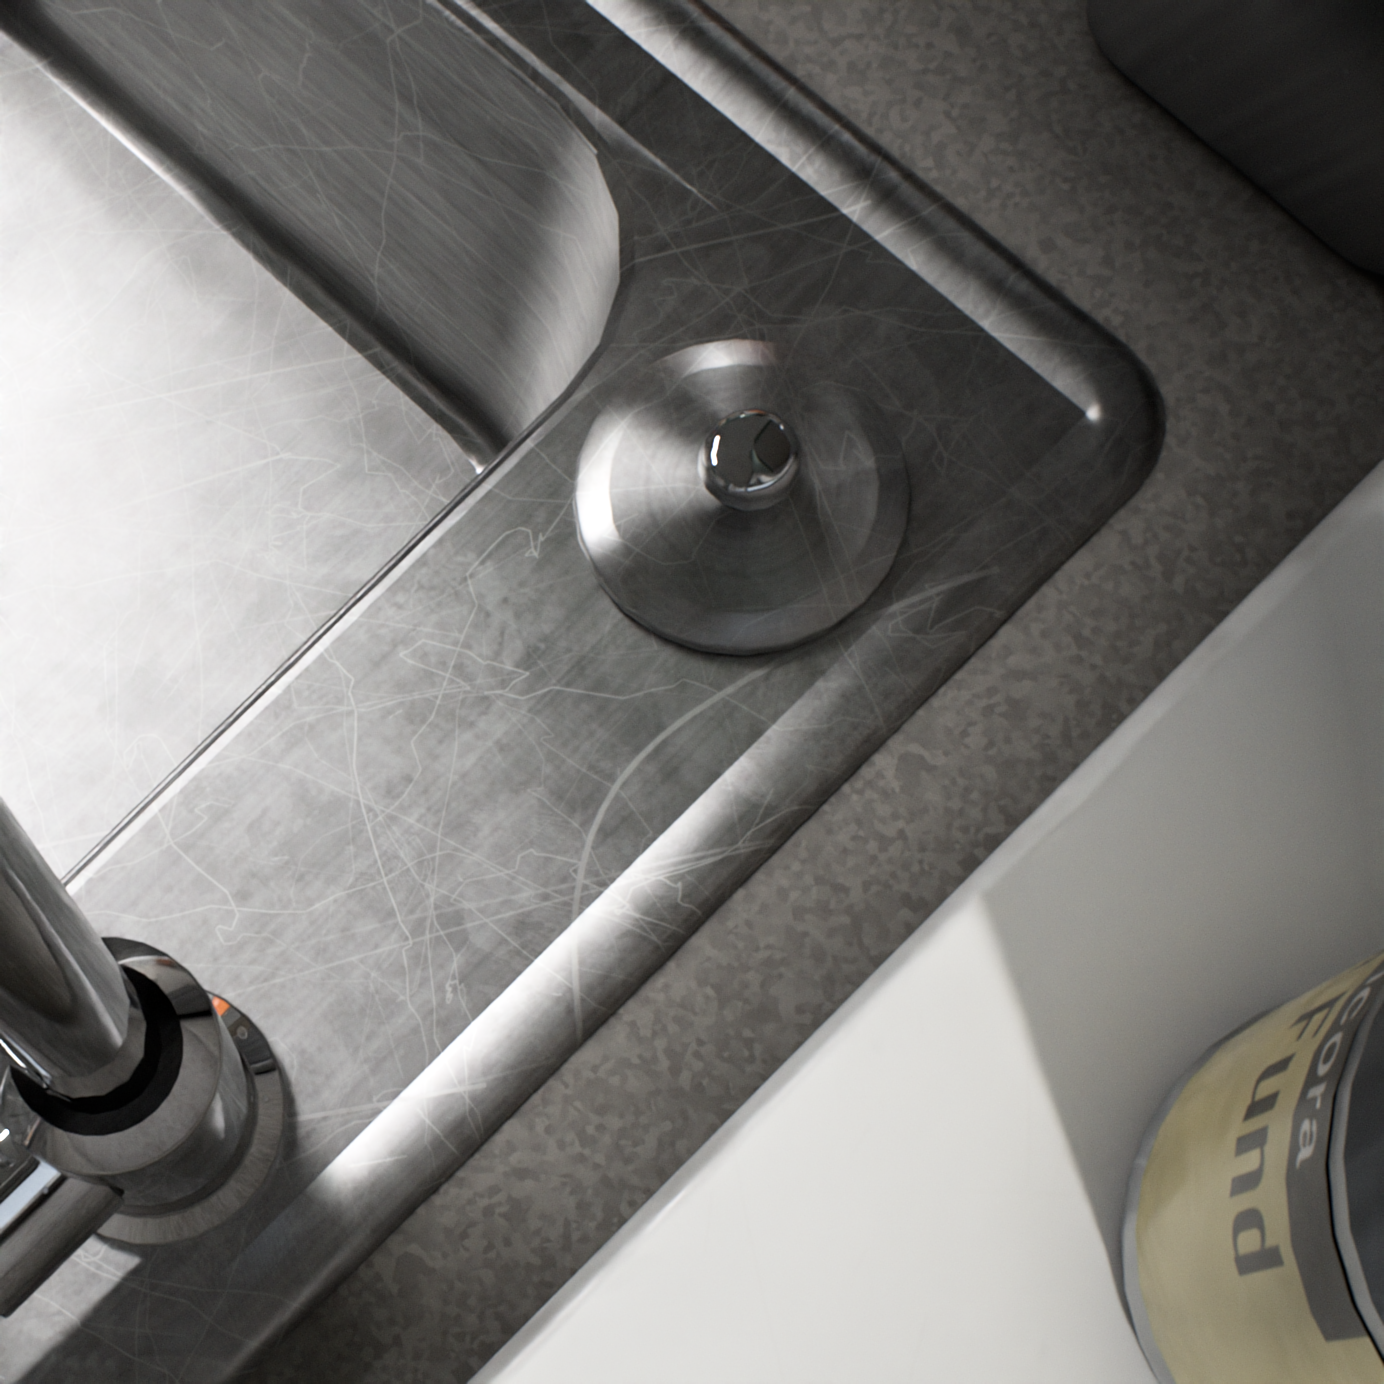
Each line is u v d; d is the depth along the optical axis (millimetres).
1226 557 498
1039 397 507
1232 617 337
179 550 704
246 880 503
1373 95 461
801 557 498
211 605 699
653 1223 326
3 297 727
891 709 496
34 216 732
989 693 498
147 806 510
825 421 503
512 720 505
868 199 519
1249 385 506
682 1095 487
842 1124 326
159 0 655
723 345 512
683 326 519
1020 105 524
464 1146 487
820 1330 321
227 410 712
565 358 606
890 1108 326
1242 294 510
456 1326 482
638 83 532
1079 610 499
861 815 495
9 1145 429
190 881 505
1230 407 505
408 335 690
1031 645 499
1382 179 477
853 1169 325
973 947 329
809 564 497
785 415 504
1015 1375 317
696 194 525
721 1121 485
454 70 558
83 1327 487
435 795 503
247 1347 482
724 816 494
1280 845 328
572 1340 324
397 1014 494
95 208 730
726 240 522
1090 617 499
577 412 517
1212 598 497
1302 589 335
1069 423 505
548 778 501
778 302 518
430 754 505
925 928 332
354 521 700
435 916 498
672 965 493
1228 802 330
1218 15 480
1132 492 503
